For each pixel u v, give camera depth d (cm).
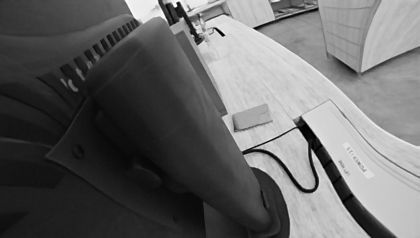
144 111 6.4
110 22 12.0
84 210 5.4
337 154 28.1
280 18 352.1
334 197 22.8
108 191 7.1
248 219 16.3
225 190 11.2
